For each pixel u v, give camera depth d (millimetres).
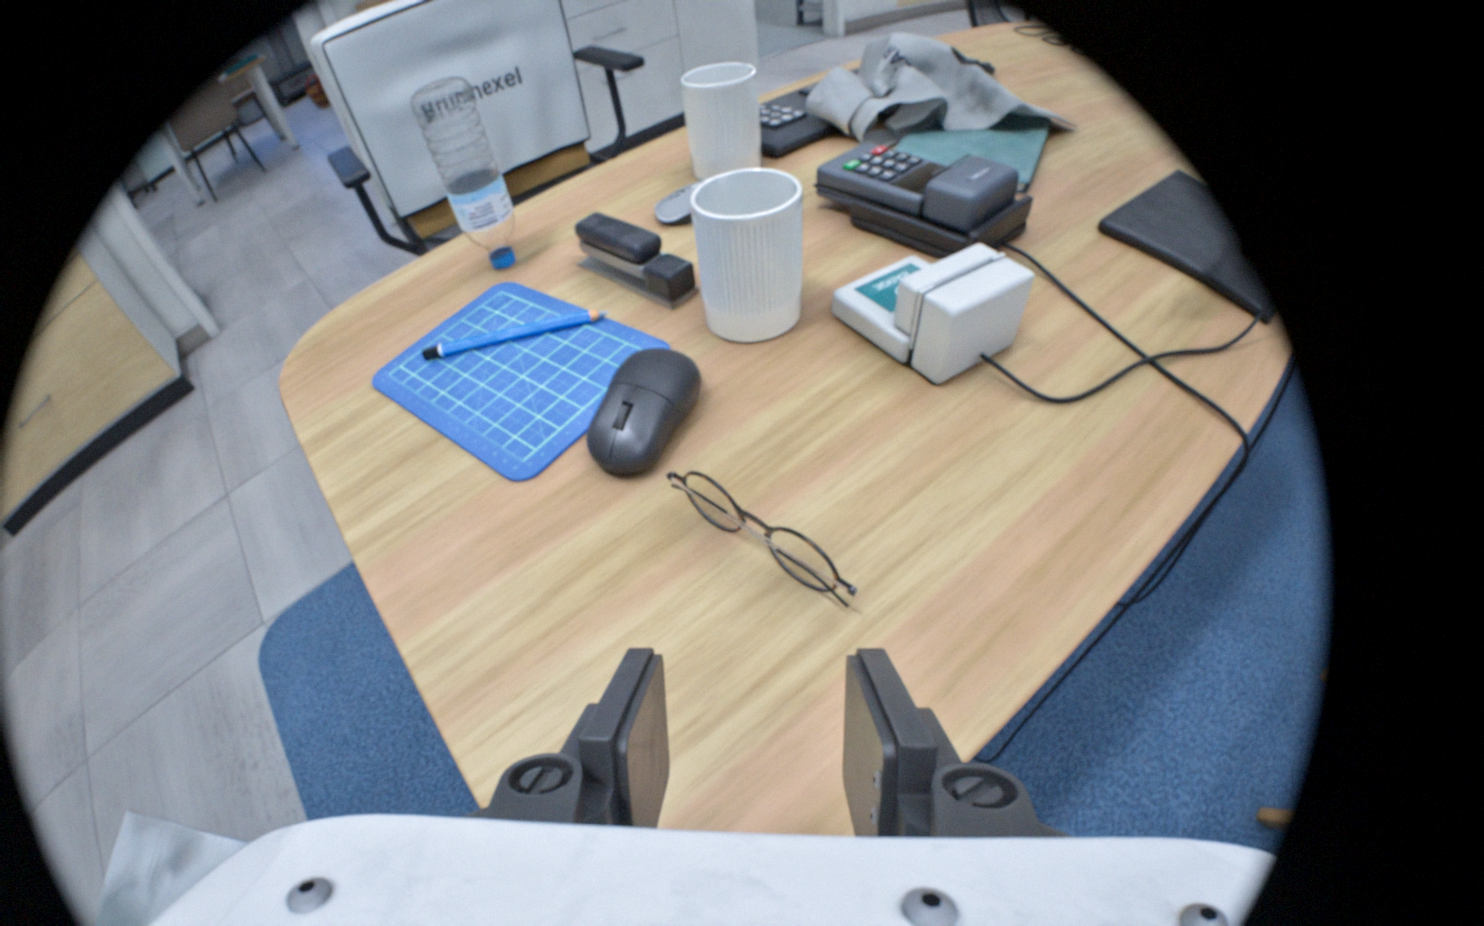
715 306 447
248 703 1261
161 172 4809
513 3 956
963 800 73
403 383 510
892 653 306
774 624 326
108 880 371
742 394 430
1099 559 312
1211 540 1066
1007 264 368
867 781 94
